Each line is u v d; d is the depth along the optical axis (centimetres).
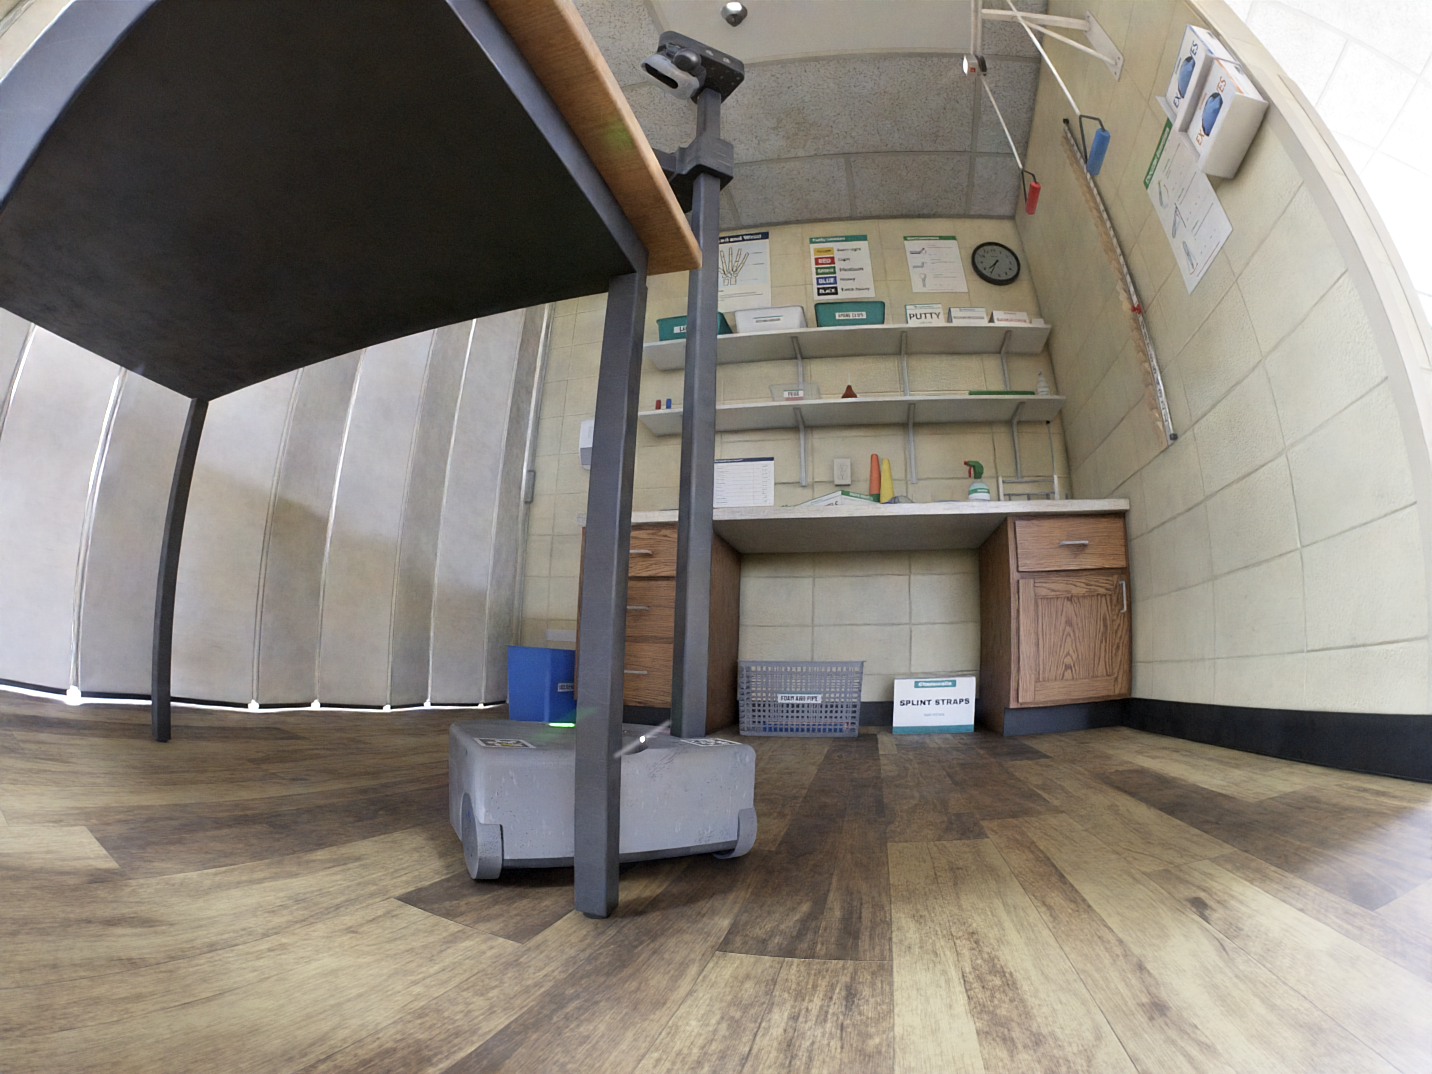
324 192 45.5
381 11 27.0
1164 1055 16.9
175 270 51.5
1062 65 143.9
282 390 151.2
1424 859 16.8
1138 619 161.0
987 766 128.5
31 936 14.2
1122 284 149.4
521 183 48.6
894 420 259.3
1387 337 42.2
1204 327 106.7
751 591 265.1
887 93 200.7
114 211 37.5
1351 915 18.4
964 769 128.0
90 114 23.9
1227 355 98.1
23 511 71.3
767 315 263.9
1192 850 47.8
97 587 90.5
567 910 51.8
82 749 54.7
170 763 66.9
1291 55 92.4
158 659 78.8
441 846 65.9
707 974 39.9
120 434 97.1
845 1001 34.2
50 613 76.6
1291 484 77.5
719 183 99.4
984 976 34.5
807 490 267.6
